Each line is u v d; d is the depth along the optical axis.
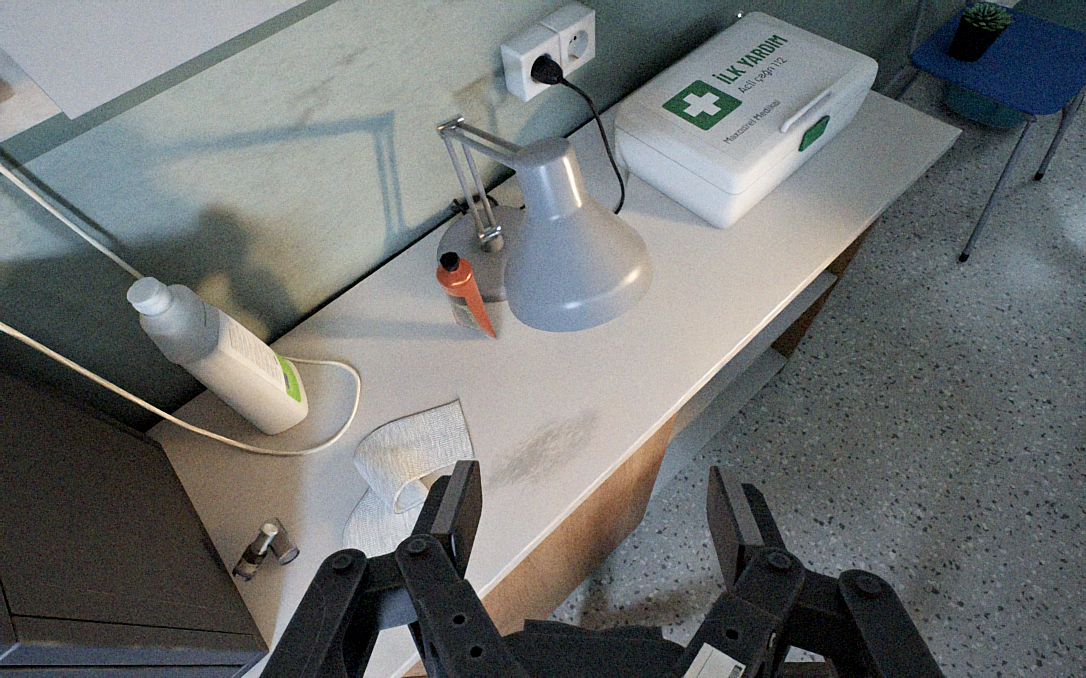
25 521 0.382
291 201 0.648
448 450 0.638
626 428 0.634
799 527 1.320
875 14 1.491
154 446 0.657
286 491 0.635
